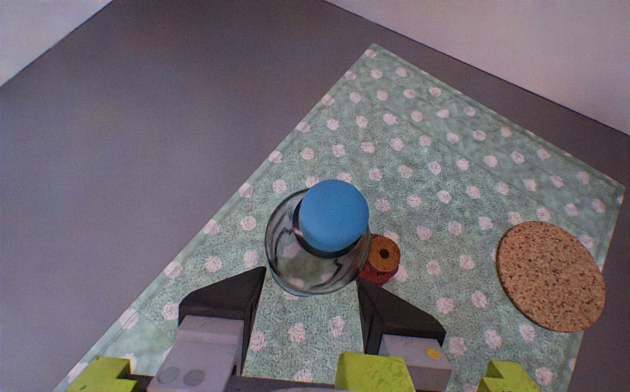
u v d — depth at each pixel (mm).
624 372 244
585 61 301
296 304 241
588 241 282
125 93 310
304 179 284
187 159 287
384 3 353
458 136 317
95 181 271
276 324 234
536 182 303
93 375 97
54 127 289
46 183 267
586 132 338
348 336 234
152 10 359
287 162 290
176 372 91
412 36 371
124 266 245
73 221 256
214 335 103
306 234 103
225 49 344
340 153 298
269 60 343
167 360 94
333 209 100
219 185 279
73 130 289
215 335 103
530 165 310
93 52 328
